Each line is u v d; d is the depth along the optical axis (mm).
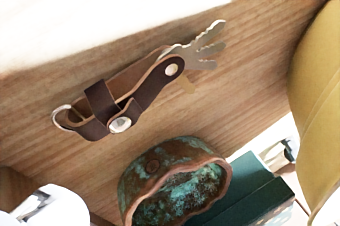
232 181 374
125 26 179
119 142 253
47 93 186
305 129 229
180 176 339
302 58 246
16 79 169
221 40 226
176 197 359
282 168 518
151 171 259
